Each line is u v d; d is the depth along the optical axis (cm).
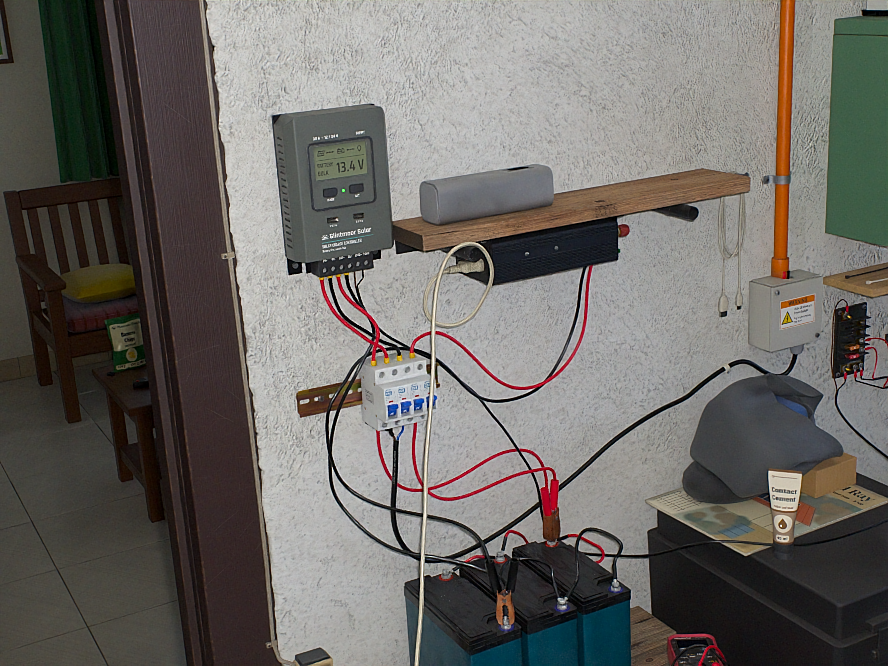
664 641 179.1
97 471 451.7
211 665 159.0
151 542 393.3
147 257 146.6
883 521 172.3
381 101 149.5
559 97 161.5
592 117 164.7
